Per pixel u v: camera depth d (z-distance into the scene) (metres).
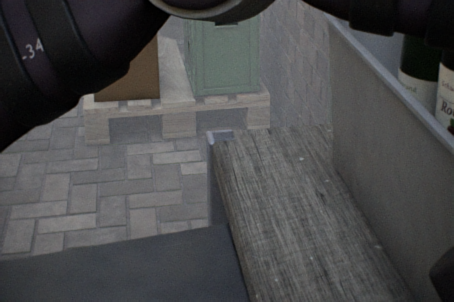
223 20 0.267
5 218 2.509
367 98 0.680
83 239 2.383
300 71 2.806
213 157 0.900
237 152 0.877
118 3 0.256
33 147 3.004
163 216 2.511
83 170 2.821
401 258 0.637
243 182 0.809
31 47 0.267
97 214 2.532
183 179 2.751
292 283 0.643
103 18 0.259
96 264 0.741
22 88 0.269
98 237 2.393
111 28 0.259
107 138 3.020
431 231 0.558
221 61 3.029
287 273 0.656
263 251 0.688
